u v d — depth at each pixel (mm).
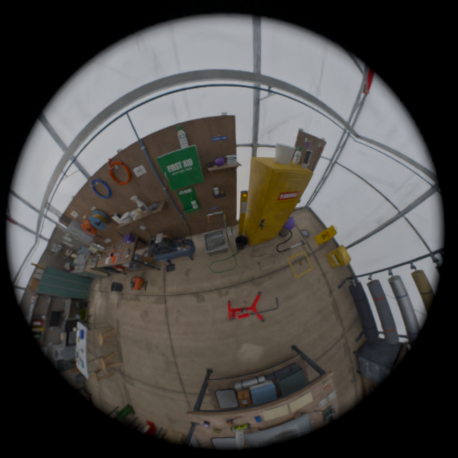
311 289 1280
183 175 761
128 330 896
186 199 1136
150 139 454
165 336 992
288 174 648
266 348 830
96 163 426
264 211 1037
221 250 1752
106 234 1046
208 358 791
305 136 596
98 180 431
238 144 898
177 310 1332
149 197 926
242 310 1256
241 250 1971
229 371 621
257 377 408
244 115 617
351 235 1189
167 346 869
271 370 459
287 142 916
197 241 2188
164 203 1079
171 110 433
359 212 914
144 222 1210
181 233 1714
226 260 1876
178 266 1862
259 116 594
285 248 1878
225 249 1756
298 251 1790
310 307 1087
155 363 582
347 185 1039
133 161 531
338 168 1092
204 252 2015
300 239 1949
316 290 1237
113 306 1150
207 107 499
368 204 676
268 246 1951
